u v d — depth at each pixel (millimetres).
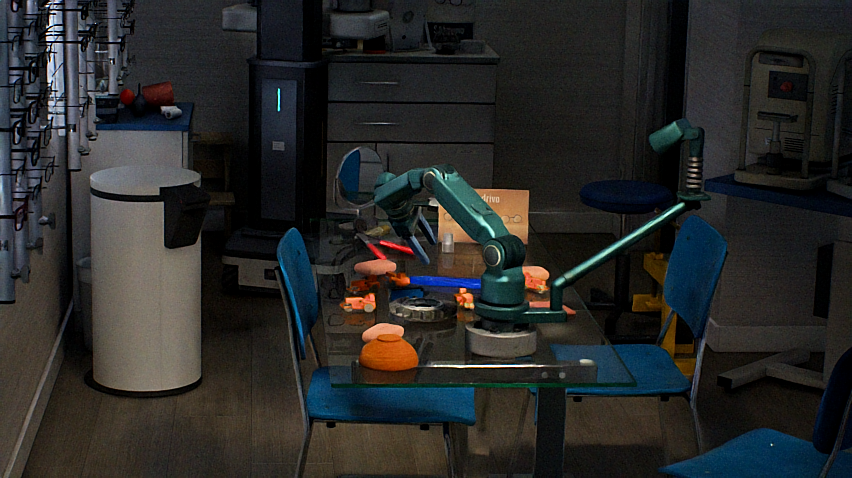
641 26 7716
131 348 5725
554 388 3746
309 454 5281
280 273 4201
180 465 5164
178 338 5765
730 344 6416
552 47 8041
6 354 4837
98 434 5404
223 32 7894
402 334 3846
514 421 5620
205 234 8018
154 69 7904
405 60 7524
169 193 5608
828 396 3608
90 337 6212
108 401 5709
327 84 6823
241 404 5714
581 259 7738
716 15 6459
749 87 5655
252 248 6902
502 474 5029
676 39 7676
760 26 6176
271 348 6324
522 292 3747
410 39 7739
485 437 4968
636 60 7814
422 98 7575
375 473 5141
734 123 6247
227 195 7732
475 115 7613
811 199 5529
